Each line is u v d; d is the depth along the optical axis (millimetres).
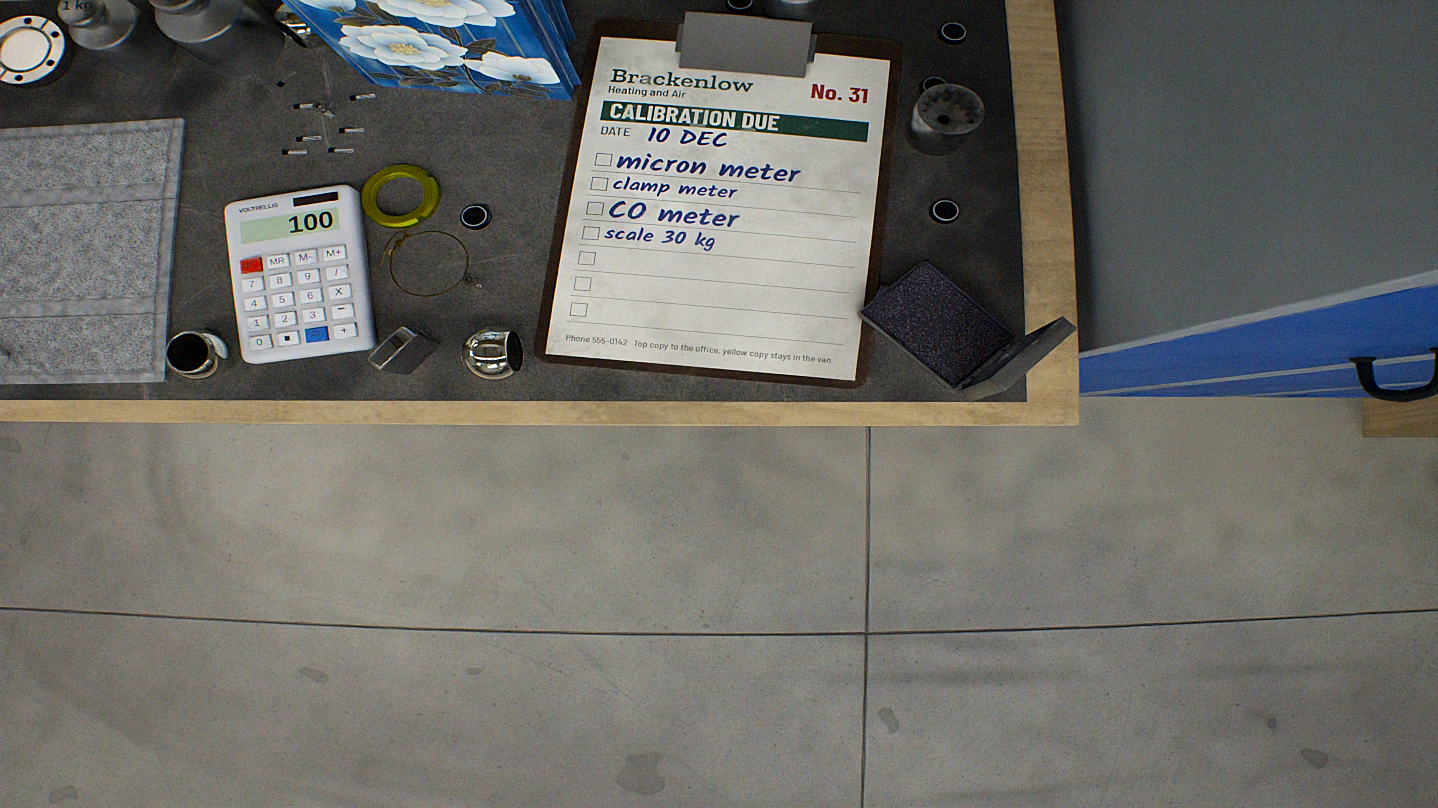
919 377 614
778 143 617
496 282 614
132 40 575
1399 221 317
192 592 1483
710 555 1501
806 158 616
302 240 596
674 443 1510
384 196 616
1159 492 1517
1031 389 617
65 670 1471
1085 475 1517
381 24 505
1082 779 1489
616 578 1496
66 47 608
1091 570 1508
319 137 617
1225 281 449
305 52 621
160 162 611
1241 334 514
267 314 596
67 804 1458
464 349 572
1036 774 1488
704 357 608
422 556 1493
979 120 576
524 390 610
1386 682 1505
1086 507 1514
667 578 1498
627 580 1497
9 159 609
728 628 1495
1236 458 1522
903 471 1513
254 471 1496
